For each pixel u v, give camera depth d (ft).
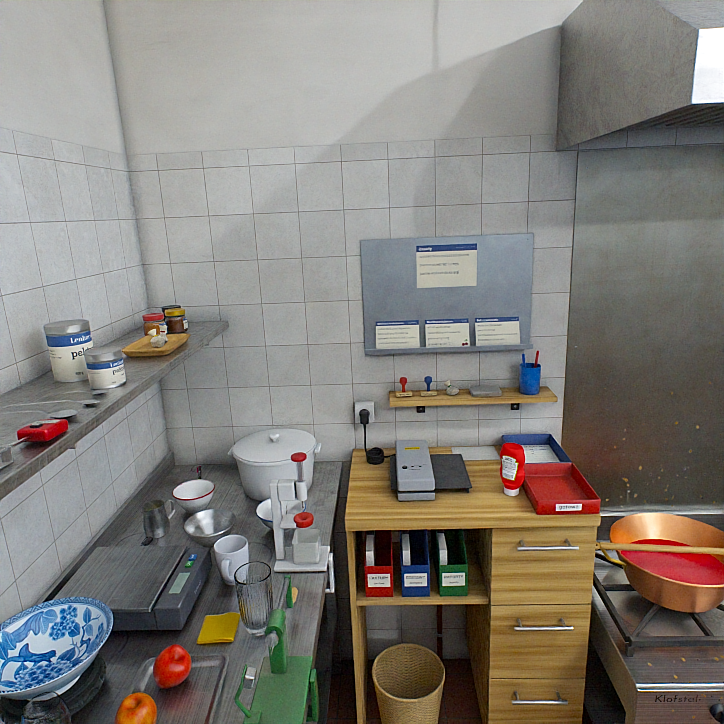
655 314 6.145
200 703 3.453
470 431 6.600
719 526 6.711
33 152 4.312
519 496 5.435
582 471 6.677
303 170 5.876
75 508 4.728
